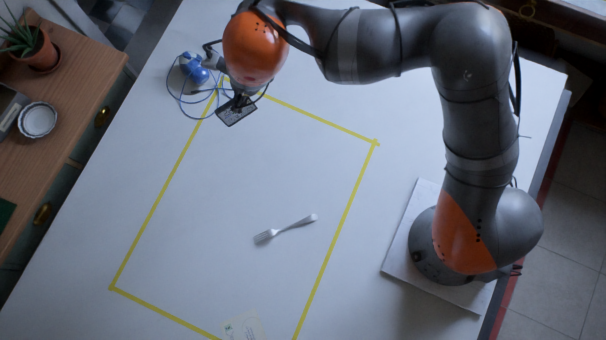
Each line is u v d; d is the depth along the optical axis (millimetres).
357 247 1388
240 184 1450
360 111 1499
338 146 1471
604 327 2080
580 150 2294
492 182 870
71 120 1538
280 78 1539
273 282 1370
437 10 812
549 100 1487
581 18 1578
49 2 1680
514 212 942
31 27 1505
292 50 1564
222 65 1019
